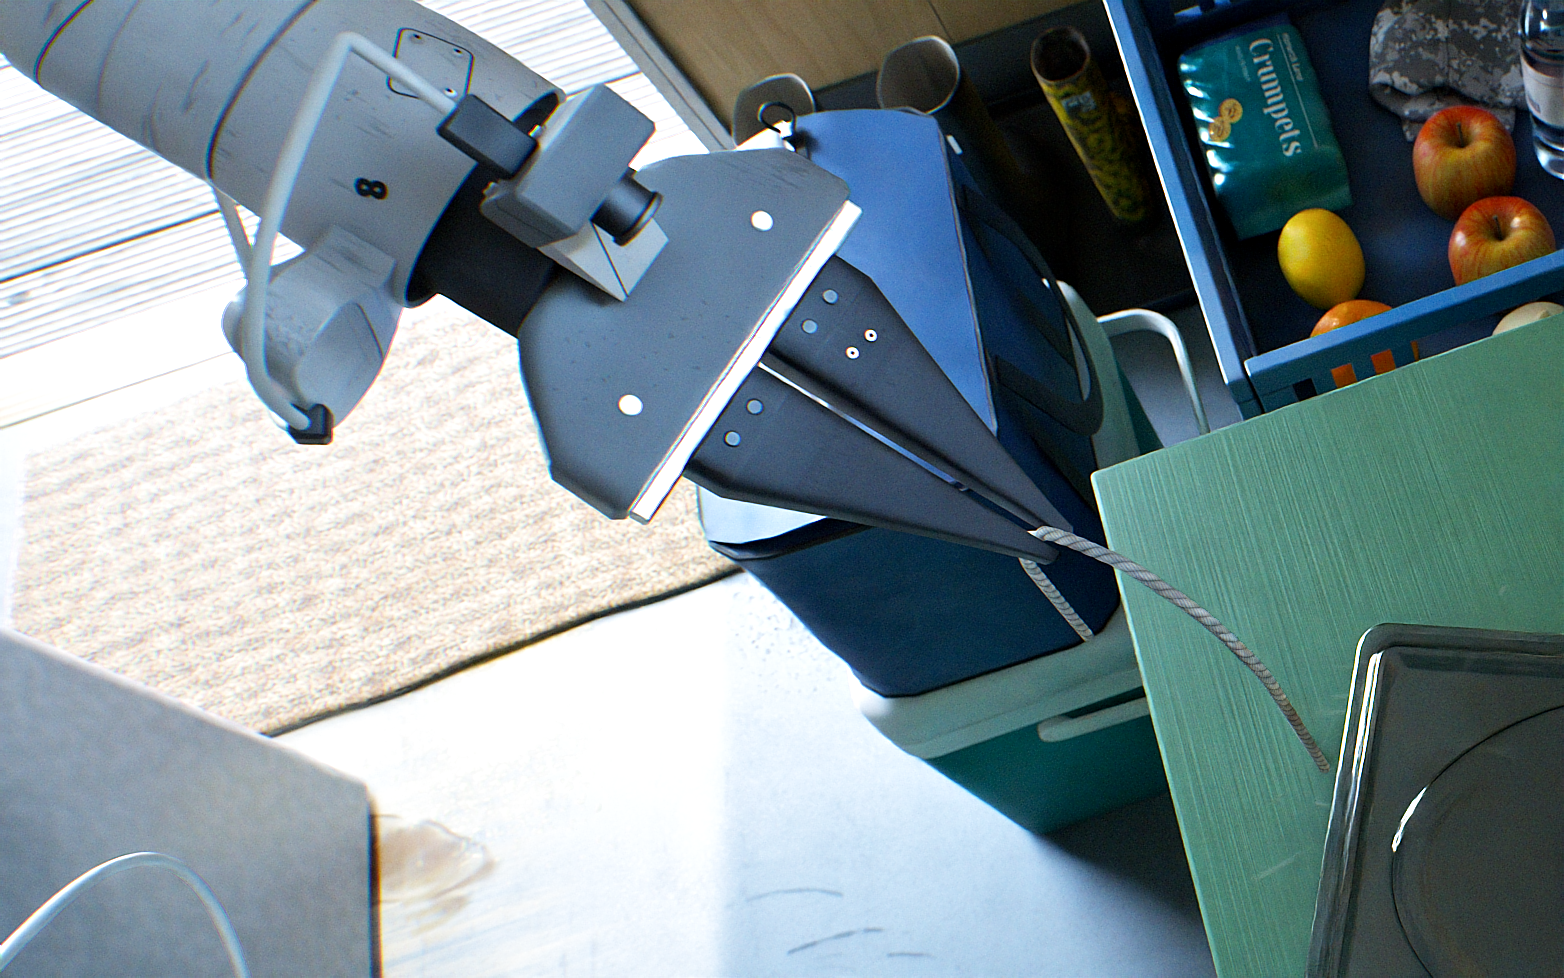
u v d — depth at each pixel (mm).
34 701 1310
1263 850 661
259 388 407
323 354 419
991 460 519
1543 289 930
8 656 1301
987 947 1541
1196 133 1231
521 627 1729
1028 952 1535
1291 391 936
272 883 1493
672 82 1796
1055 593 598
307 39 418
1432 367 746
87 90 413
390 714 1712
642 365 466
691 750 1658
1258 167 1196
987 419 1084
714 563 1736
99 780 1346
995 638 1228
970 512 515
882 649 1195
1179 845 1562
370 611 1761
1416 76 1243
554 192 392
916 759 1628
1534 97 1156
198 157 424
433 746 1691
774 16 1779
